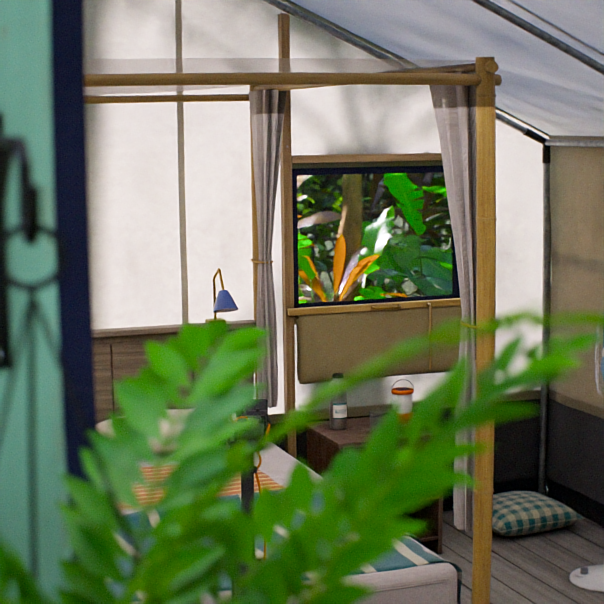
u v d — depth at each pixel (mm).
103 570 752
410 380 5870
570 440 5916
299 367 5646
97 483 778
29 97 854
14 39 846
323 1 5197
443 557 5381
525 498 5753
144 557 752
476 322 3576
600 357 5648
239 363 820
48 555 900
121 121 5289
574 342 691
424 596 3669
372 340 5685
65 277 1063
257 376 5466
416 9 4735
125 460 784
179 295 5458
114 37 5231
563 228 5890
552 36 4282
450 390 697
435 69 3726
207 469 764
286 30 5401
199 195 5437
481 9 4430
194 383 821
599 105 5032
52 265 877
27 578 729
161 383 827
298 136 5540
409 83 3397
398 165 5715
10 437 880
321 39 5523
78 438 1085
